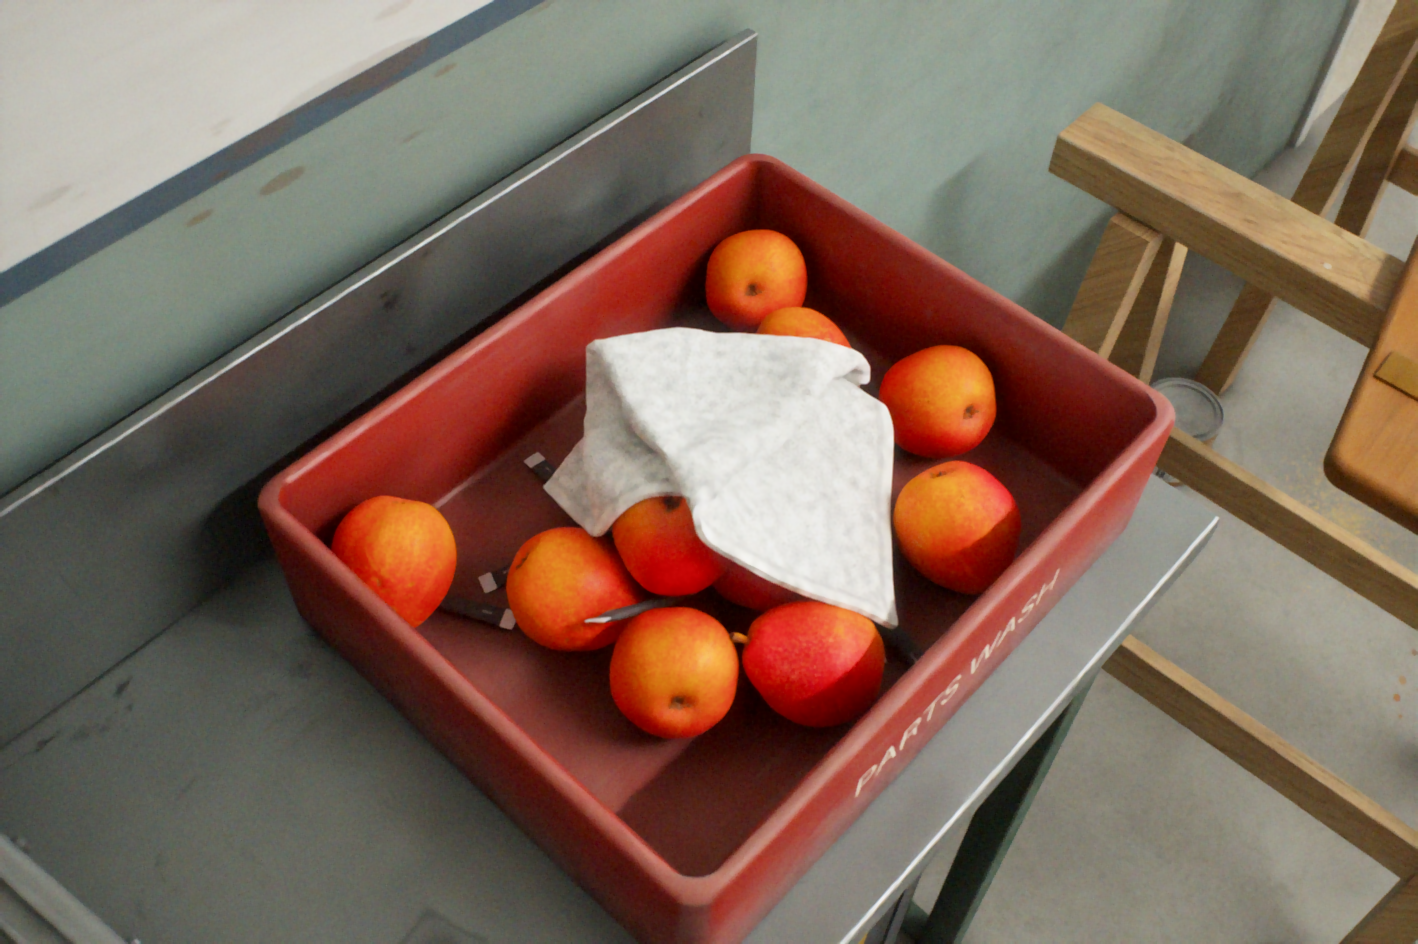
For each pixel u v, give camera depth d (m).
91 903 0.720
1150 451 0.790
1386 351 1.062
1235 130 2.077
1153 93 1.695
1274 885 1.570
